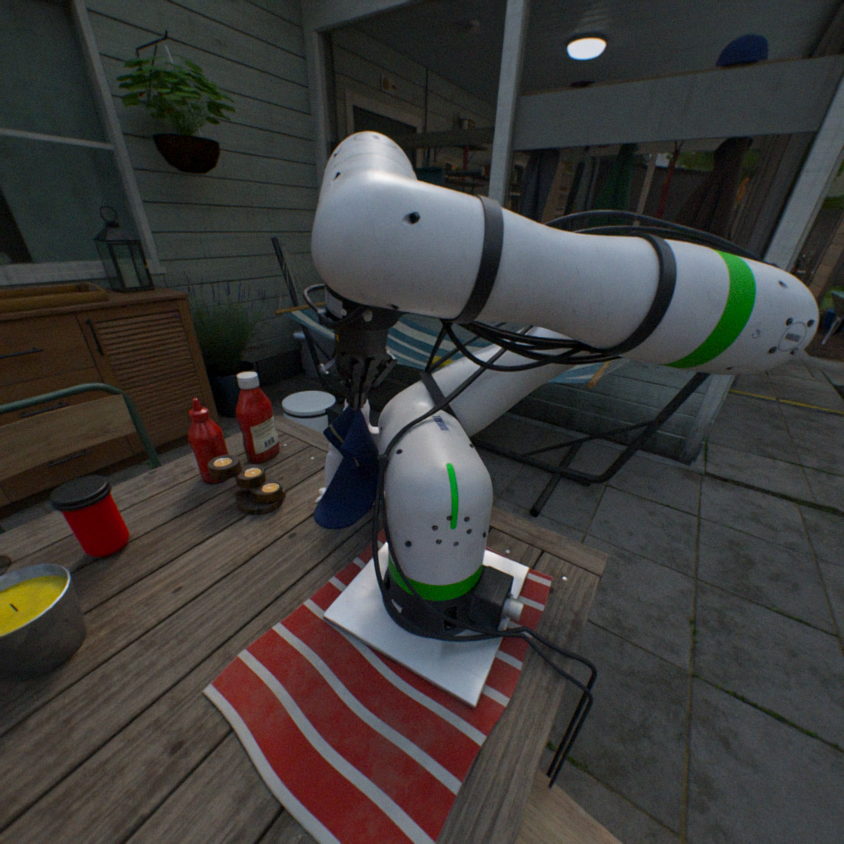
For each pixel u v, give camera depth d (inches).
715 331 14.53
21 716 16.76
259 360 119.22
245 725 16.61
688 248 14.12
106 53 72.11
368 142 14.10
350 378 22.90
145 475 32.24
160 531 26.67
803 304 15.06
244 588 22.84
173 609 21.49
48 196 75.37
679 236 17.09
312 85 105.07
